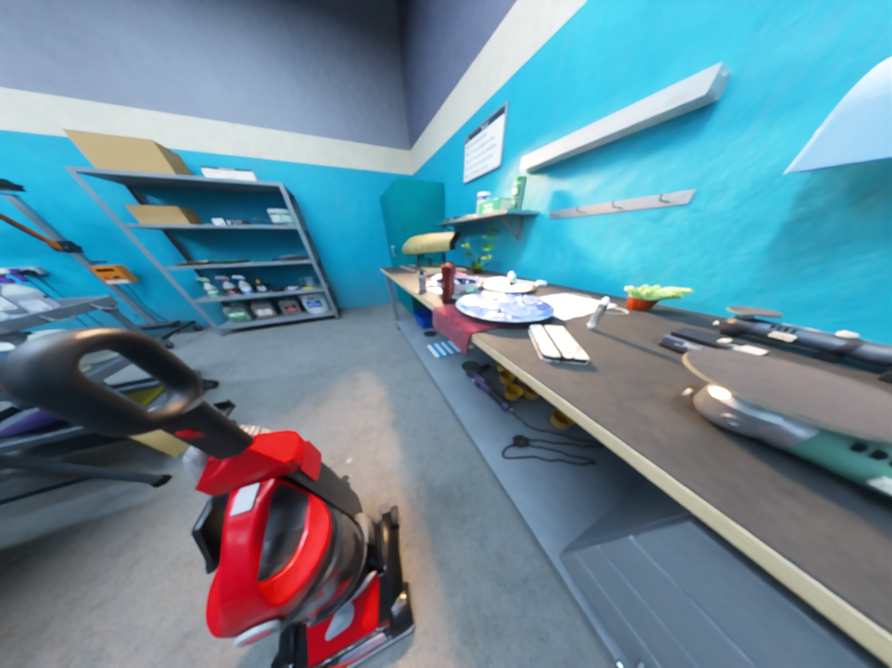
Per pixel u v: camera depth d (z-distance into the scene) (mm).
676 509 262
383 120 2021
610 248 795
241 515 297
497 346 441
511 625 510
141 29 1331
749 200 502
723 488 186
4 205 1479
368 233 2527
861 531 158
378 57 1788
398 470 859
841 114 315
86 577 594
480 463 881
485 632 501
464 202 1589
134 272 1920
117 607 544
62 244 1557
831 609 134
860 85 301
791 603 169
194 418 248
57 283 1774
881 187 379
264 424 1087
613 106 675
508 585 569
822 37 387
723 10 465
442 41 1310
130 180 1490
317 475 416
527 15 828
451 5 1163
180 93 1511
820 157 336
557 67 785
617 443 237
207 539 345
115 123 1475
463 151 1428
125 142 1342
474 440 850
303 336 2105
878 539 154
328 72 1726
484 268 1596
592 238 843
